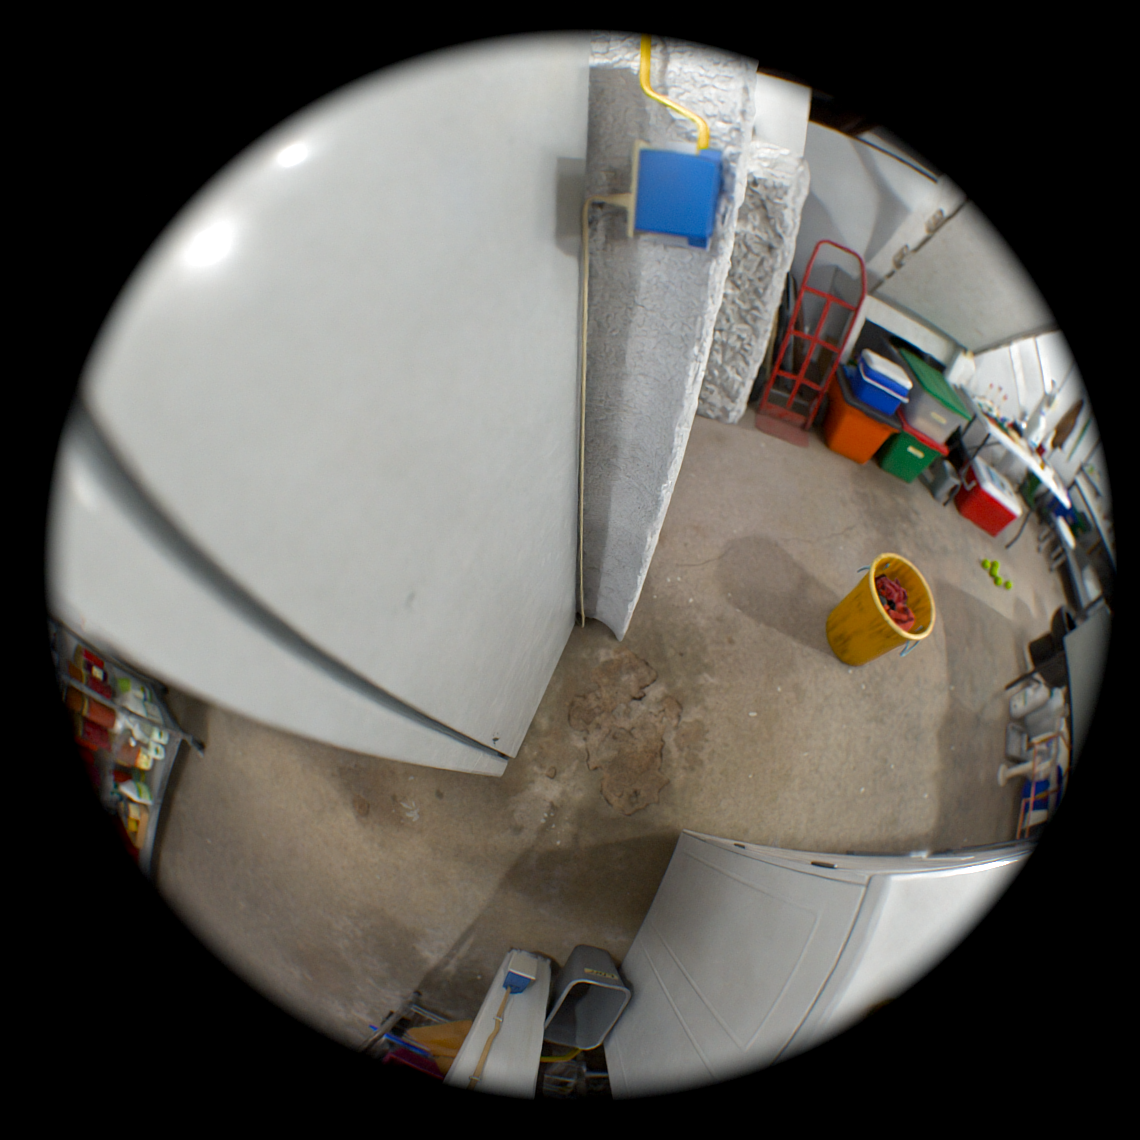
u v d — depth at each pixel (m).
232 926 0.523
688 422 0.601
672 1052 0.231
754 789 1.037
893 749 1.054
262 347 0.114
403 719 0.370
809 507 1.698
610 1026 0.421
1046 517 1.752
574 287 0.401
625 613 1.143
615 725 1.172
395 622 0.311
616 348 0.540
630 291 0.453
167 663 0.103
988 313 0.810
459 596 0.421
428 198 0.149
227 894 0.613
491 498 0.419
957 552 1.595
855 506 1.725
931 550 1.590
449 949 0.721
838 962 0.177
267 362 0.121
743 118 0.168
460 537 0.381
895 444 1.725
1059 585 1.474
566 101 0.170
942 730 1.060
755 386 1.997
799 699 1.199
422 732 0.421
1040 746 0.845
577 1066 0.386
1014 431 1.266
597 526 0.935
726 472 1.795
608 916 0.823
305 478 0.175
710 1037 0.215
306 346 0.139
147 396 0.067
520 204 0.229
